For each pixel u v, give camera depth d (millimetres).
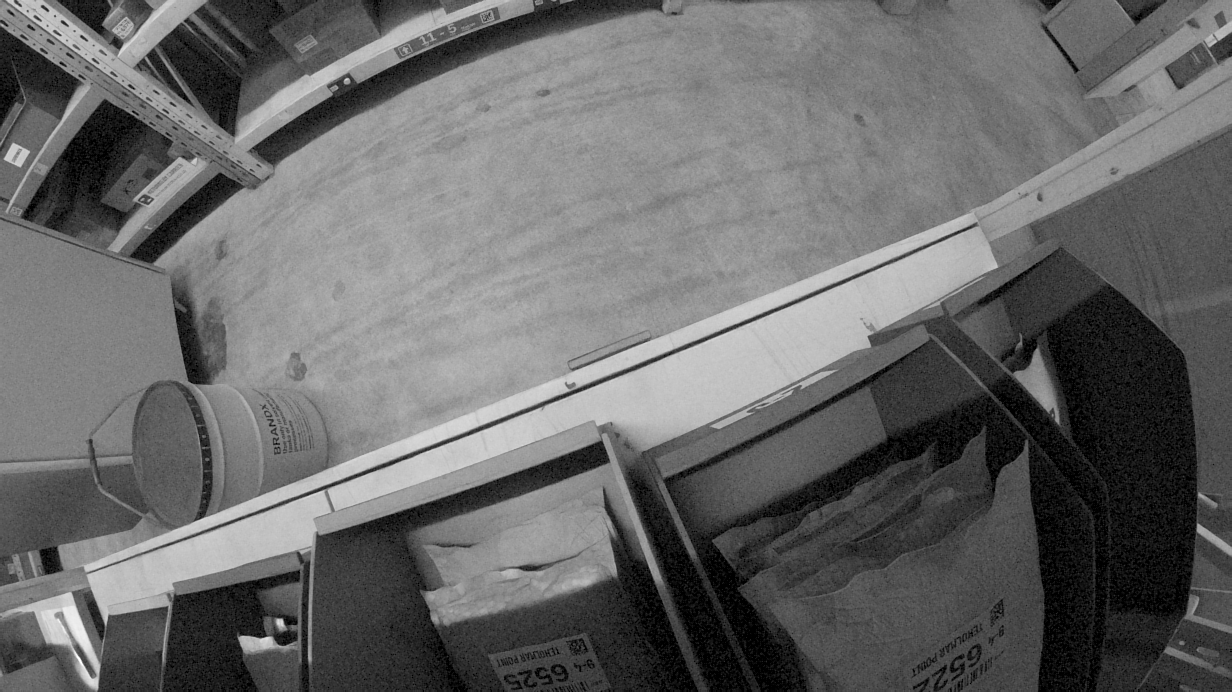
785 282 941
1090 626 80
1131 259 610
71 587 180
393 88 1027
